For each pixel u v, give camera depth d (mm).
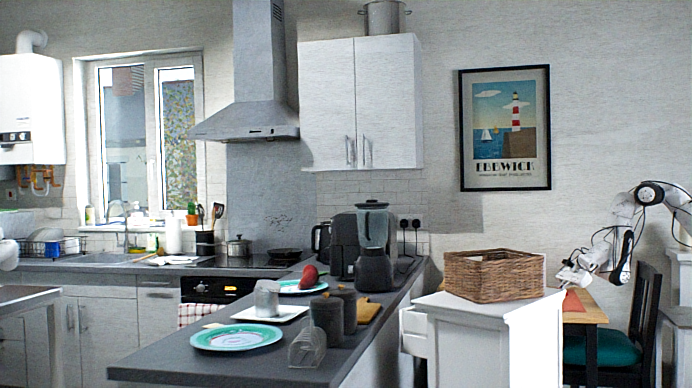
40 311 3439
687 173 3059
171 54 3925
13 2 4087
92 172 4129
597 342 2725
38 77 3775
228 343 1693
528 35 3230
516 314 1755
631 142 3121
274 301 1998
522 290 1886
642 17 3079
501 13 3261
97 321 3340
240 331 1802
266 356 1586
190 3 3739
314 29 3539
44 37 4016
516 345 1771
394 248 2723
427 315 1929
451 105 3354
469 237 3361
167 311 3220
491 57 3286
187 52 3894
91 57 3986
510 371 1732
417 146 3147
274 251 3522
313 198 3573
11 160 3783
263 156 3643
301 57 3221
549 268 3257
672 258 3022
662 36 3059
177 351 1649
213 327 1880
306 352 1587
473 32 3304
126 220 3815
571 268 2654
